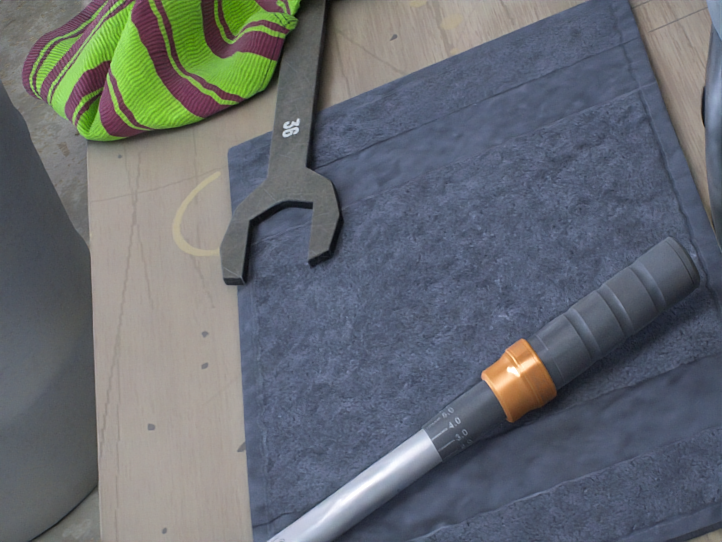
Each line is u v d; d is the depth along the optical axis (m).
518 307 0.959
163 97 1.170
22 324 2.175
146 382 1.032
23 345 2.182
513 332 0.949
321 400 0.966
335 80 1.154
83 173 2.776
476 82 1.094
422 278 1.000
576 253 0.970
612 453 0.873
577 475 0.872
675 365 0.895
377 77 1.140
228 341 1.030
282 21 1.171
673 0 1.085
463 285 0.985
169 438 0.996
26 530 2.283
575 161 1.017
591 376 0.910
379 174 1.071
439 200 1.037
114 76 1.178
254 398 0.986
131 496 0.977
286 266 1.047
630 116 1.025
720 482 0.840
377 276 1.014
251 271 1.055
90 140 1.207
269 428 0.967
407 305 0.990
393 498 0.904
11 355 2.173
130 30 1.179
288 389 0.981
